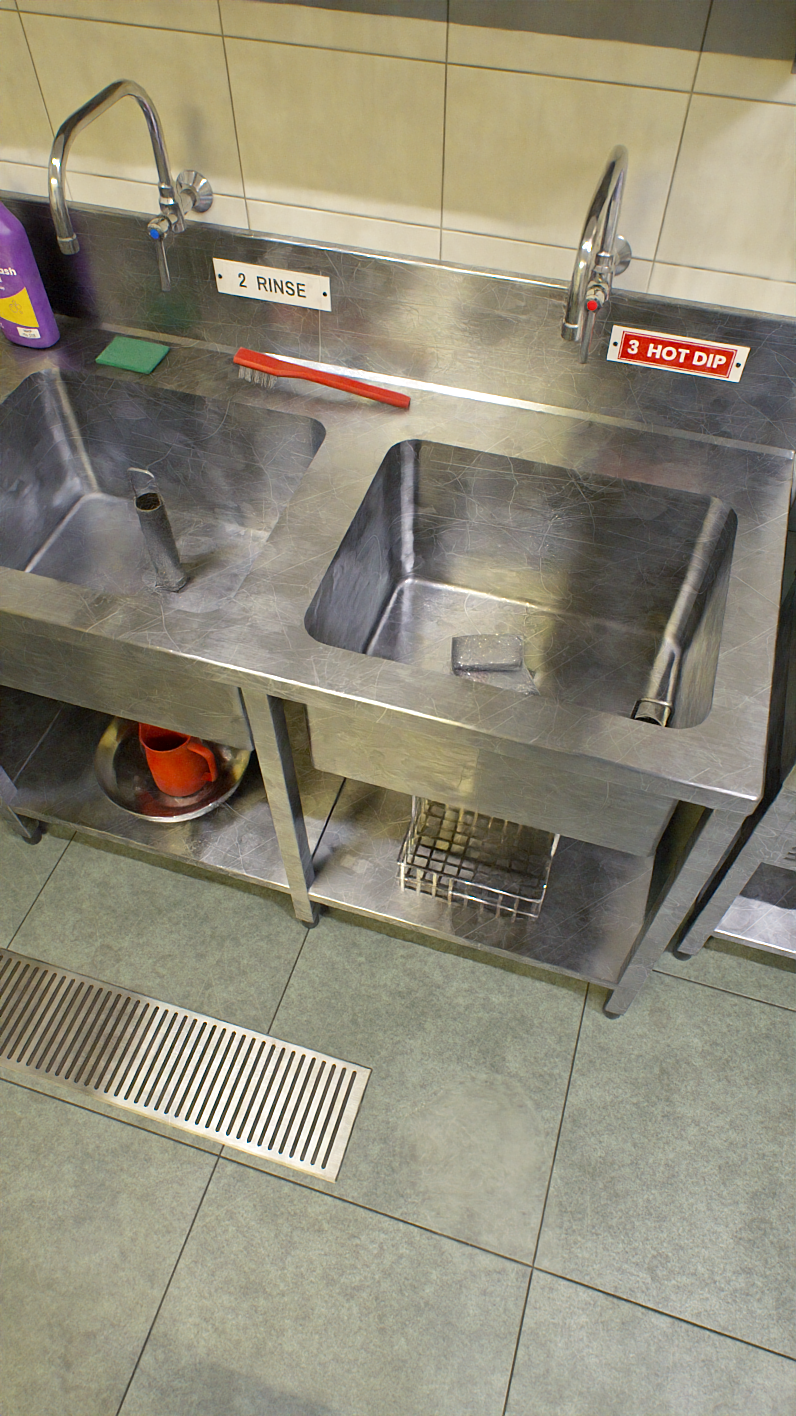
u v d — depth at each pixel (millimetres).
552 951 1616
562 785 1226
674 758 1045
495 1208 1538
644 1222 1526
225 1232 1517
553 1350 1423
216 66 1202
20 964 1784
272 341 1484
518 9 1054
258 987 1760
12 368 1492
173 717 1402
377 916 1668
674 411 1366
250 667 1123
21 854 1928
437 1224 1524
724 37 1017
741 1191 1554
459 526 1499
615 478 1335
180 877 1897
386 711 1095
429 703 1091
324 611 1252
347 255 1328
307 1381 1399
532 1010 1735
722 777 1030
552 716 1080
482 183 1217
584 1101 1639
